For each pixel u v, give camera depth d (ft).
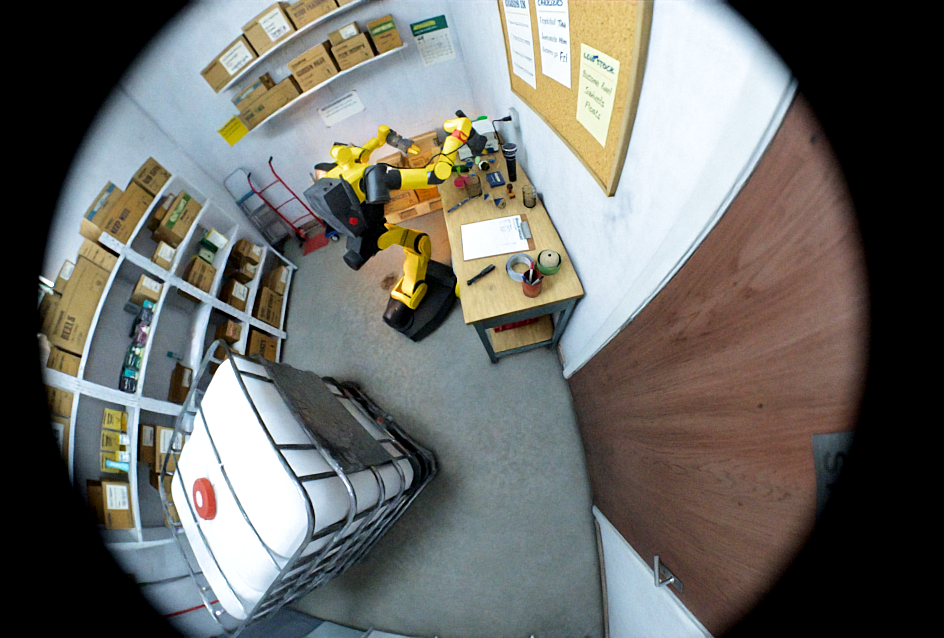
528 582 3.650
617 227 1.823
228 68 2.884
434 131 6.827
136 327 3.126
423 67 5.096
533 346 5.122
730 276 0.806
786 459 0.449
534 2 1.107
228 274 6.470
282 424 2.648
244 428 2.356
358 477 2.828
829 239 0.249
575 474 4.412
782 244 0.466
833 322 0.278
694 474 1.170
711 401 1.048
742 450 0.752
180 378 3.794
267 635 2.457
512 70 2.404
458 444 5.255
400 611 3.783
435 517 4.708
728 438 0.877
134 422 2.333
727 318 0.877
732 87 0.376
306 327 7.626
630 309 1.911
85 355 1.555
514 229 3.554
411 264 5.549
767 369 0.626
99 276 1.961
